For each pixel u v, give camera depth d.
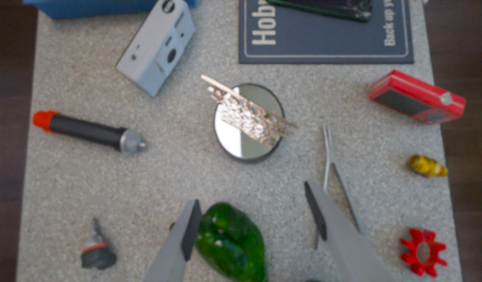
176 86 0.356
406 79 0.296
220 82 0.356
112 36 0.368
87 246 0.302
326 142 0.335
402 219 0.326
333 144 0.335
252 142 0.306
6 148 1.286
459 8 1.351
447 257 0.319
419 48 0.358
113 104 0.354
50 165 0.343
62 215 0.334
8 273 1.202
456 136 1.256
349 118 0.345
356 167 0.336
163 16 0.304
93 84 0.358
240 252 0.276
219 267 0.274
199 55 0.362
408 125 0.343
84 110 0.353
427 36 0.361
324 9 0.355
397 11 0.363
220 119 0.311
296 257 0.322
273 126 0.253
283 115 0.309
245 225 0.278
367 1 0.356
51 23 0.373
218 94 0.255
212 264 0.275
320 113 0.347
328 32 0.360
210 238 0.267
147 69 0.301
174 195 0.335
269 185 0.335
